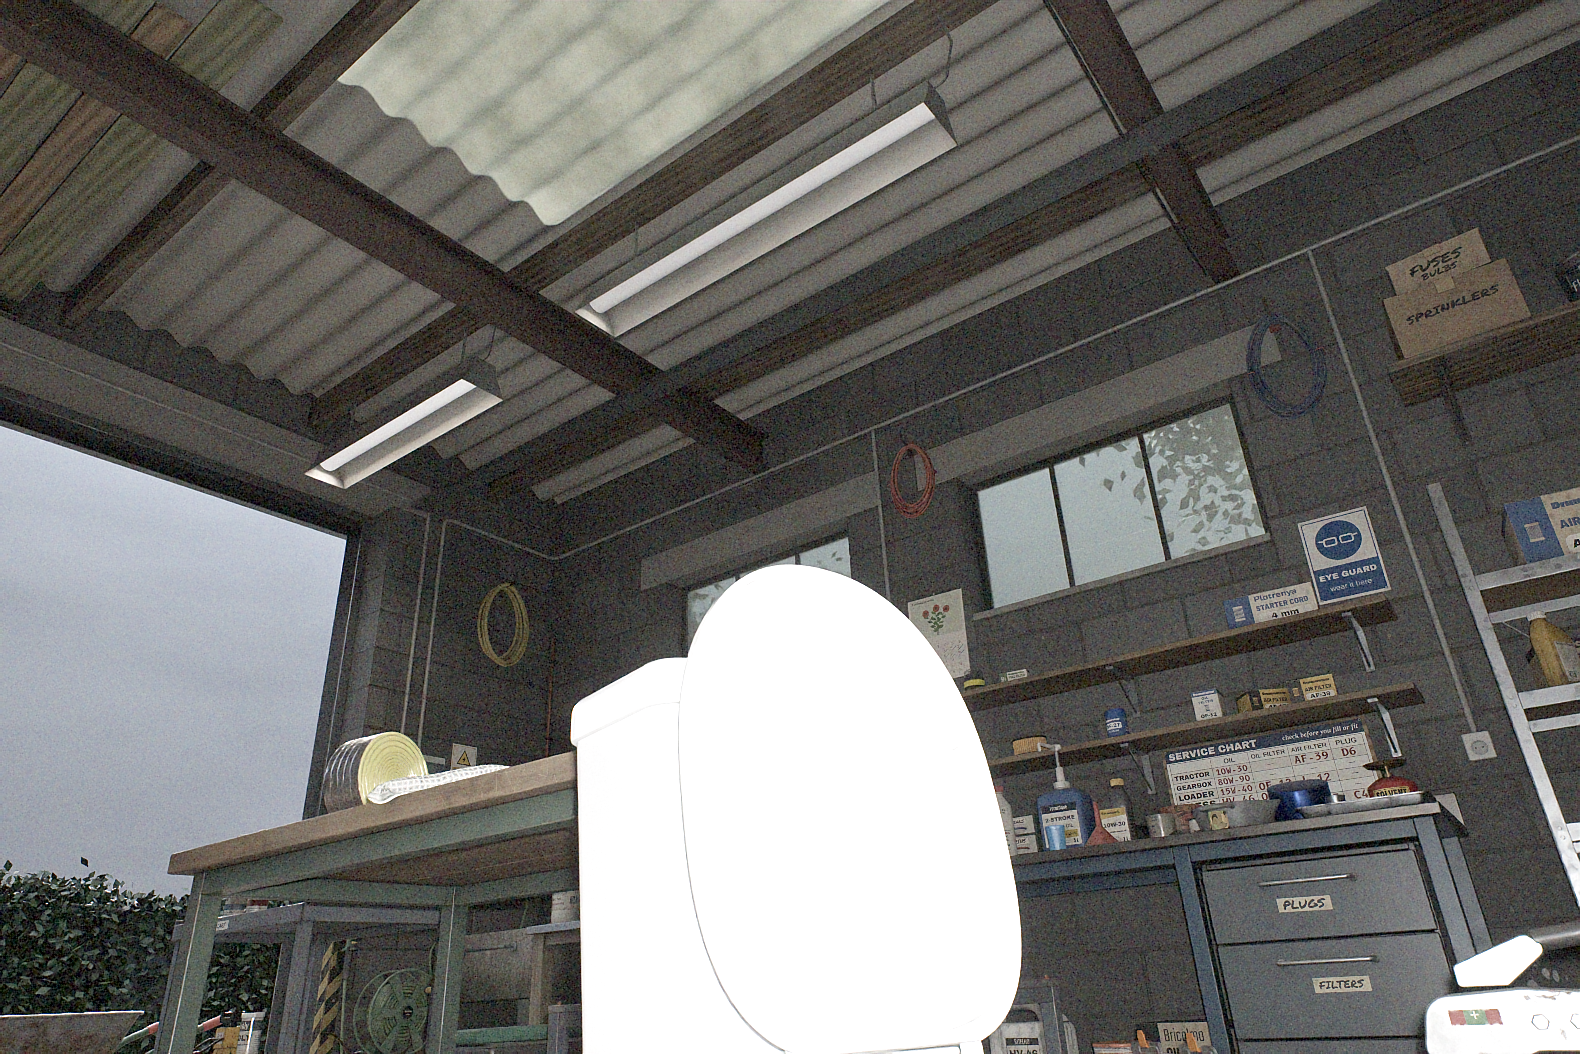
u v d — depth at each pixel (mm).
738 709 854
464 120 3548
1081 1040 3436
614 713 892
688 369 4301
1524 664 3017
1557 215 3353
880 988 801
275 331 4609
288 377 4968
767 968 748
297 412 5009
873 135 3108
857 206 4083
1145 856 2876
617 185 3917
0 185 3519
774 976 748
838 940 799
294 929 3183
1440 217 3582
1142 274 4252
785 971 756
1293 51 2988
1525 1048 1088
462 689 5317
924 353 4853
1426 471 3347
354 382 4845
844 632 984
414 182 3856
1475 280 3178
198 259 4158
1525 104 3529
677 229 4101
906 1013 804
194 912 1735
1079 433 4206
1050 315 4474
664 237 4140
